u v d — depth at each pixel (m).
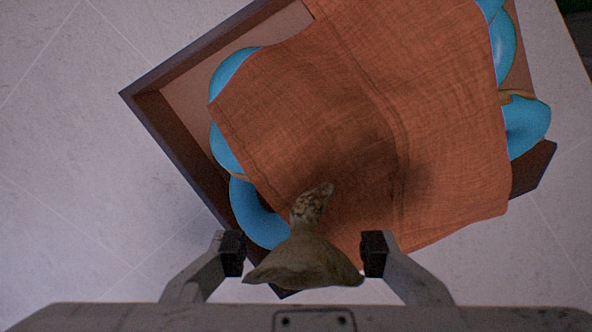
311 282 0.152
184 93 0.263
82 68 0.317
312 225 0.140
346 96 0.183
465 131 0.187
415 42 0.185
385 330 0.081
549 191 0.383
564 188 0.382
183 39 0.307
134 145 0.353
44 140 0.349
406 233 0.259
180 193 0.379
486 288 0.449
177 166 0.235
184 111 0.269
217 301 0.455
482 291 0.452
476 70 0.180
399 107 0.176
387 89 0.184
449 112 0.179
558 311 0.085
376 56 0.197
